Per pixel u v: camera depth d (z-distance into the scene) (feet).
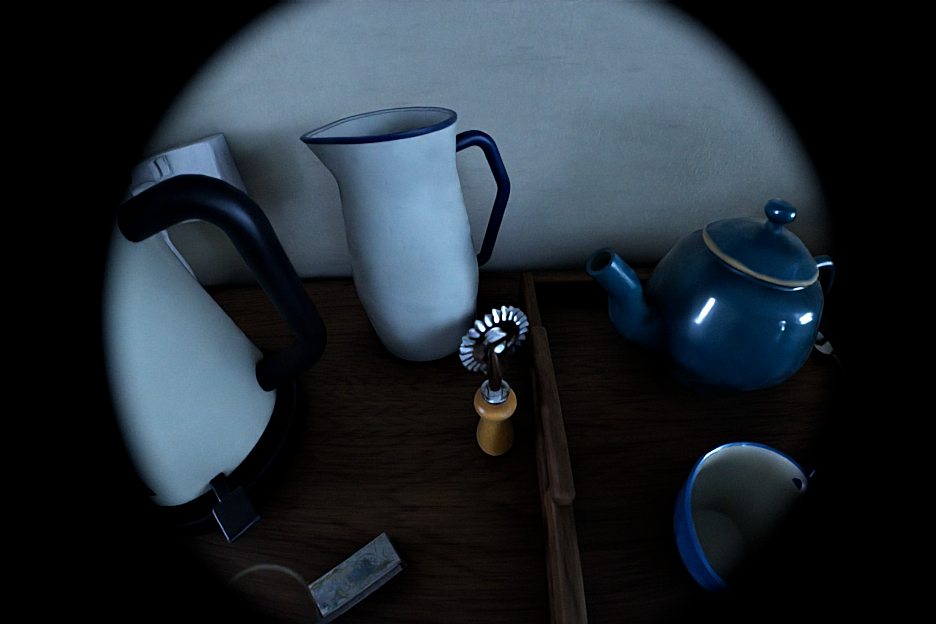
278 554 0.639
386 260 0.770
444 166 0.706
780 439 0.734
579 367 0.953
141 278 0.483
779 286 0.610
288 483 0.761
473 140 0.800
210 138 0.973
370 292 0.849
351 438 0.850
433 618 0.557
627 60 0.907
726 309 0.650
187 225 1.259
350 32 0.851
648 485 0.696
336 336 1.136
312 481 0.765
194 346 0.587
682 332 0.734
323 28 0.836
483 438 0.742
